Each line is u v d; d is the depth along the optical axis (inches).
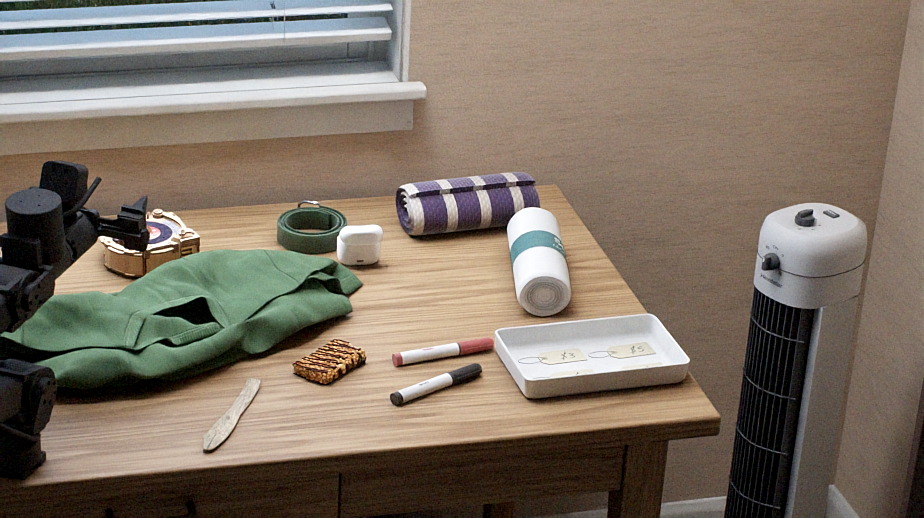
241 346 112.47
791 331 127.93
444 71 129.52
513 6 128.57
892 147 139.37
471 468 110.16
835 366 129.97
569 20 129.93
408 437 107.02
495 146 132.84
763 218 140.29
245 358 113.16
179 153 127.82
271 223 127.18
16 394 99.79
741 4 132.30
